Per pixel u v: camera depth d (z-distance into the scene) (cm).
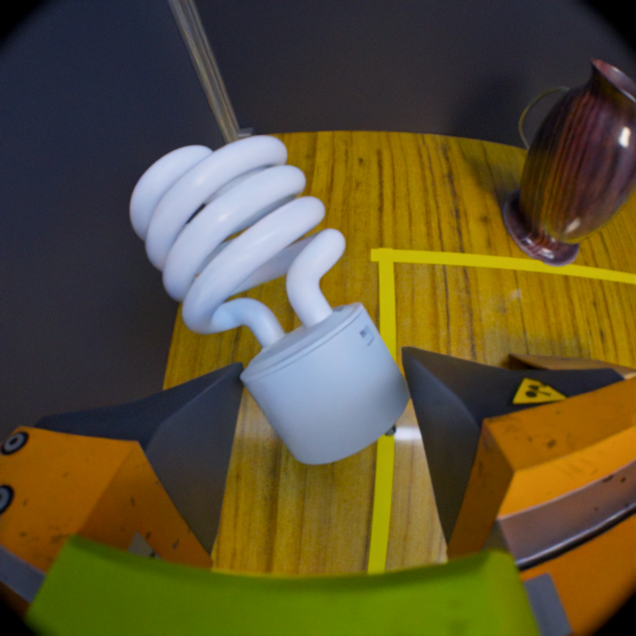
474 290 27.8
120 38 14.7
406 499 22.4
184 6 18.6
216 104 32.0
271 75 29.6
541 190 22.0
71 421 5.3
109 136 17.6
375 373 8.6
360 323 8.8
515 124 30.6
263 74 29.5
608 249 27.4
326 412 8.1
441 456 6.1
